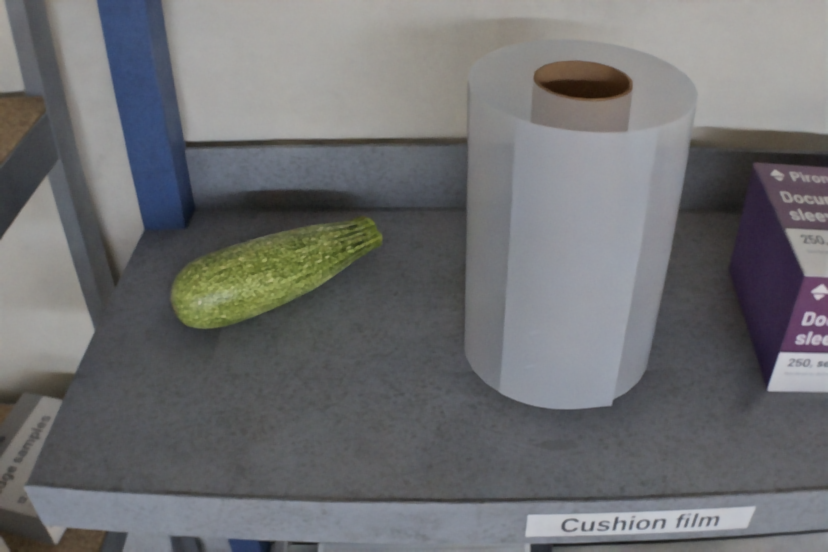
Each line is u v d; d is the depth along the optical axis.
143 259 0.677
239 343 0.592
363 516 0.483
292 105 0.706
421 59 0.679
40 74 0.623
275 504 0.479
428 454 0.507
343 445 0.514
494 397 0.546
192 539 1.031
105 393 0.550
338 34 0.667
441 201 0.730
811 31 0.650
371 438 0.519
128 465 0.499
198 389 0.554
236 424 0.528
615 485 0.484
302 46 0.674
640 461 0.498
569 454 0.505
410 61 0.681
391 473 0.496
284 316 0.616
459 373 0.565
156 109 0.643
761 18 0.646
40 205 0.770
